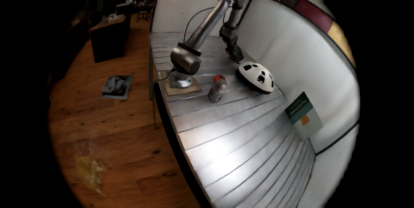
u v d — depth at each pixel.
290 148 0.460
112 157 0.770
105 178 0.591
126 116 1.098
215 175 0.298
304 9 0.357
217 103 0.479
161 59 0.547
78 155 0.518
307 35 0.443
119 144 0.887
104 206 0.364
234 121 0.449
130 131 1.023
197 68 0.391
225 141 0.382
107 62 1.449
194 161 0.309
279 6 0.530
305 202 0.196
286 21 0.559
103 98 1.080
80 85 0.967
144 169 0.853
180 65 0.392
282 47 0.705
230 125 0.431
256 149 0.398
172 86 0.430
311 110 0.451
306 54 0.523
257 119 0.520
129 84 1.362
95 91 1.069
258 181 0.311
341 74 0.257
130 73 1.484
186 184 0.899
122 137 0.945
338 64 0.262
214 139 0.388
